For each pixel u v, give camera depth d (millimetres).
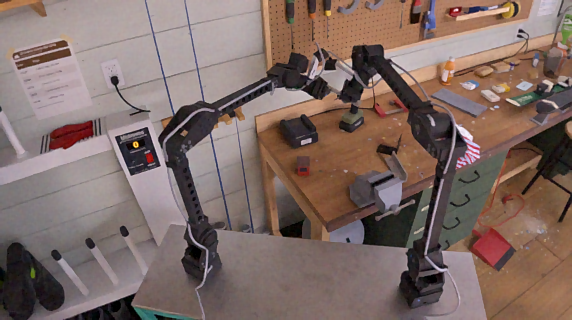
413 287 1006
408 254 1011
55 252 1349
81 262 1701
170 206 1589
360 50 1119
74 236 1595
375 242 2013
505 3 1944
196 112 861
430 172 1433
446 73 1959
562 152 2295
